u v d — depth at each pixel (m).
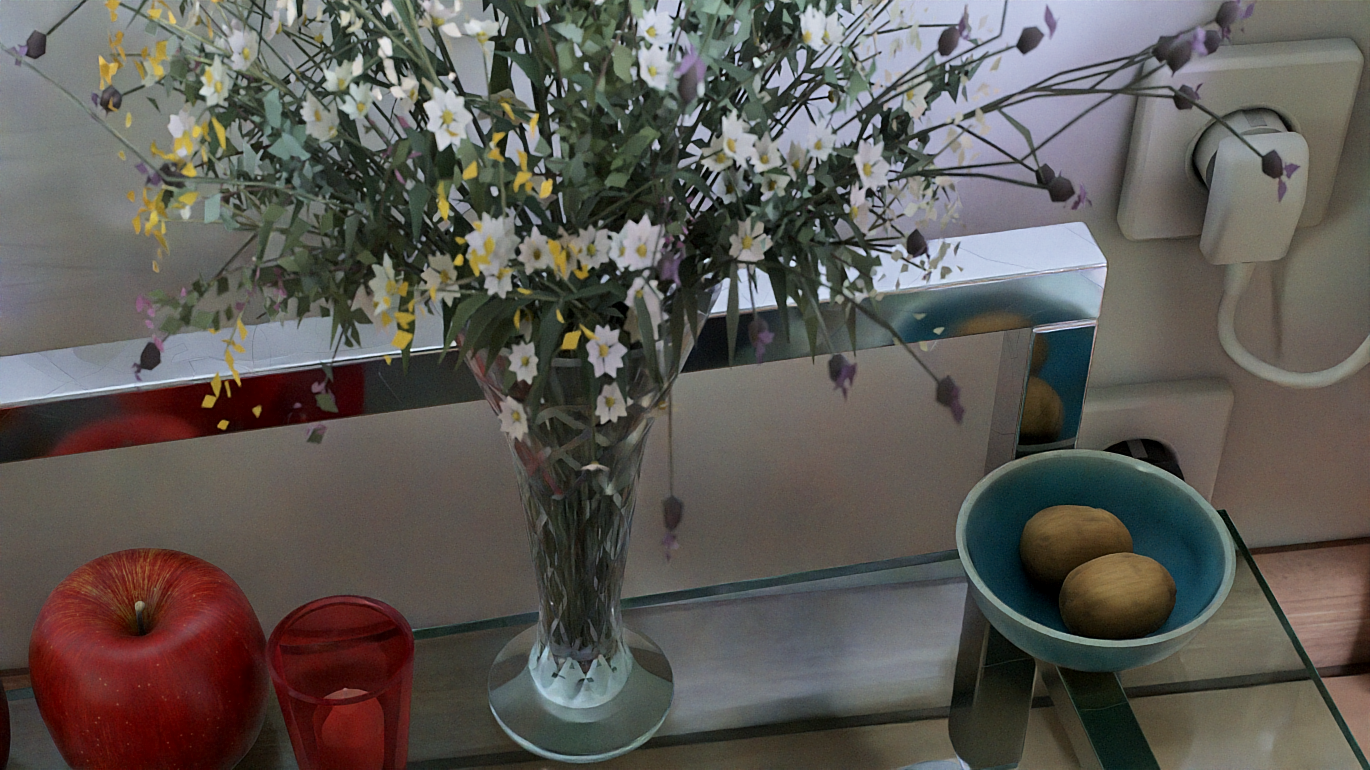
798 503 0.987
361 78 0.624
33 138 0.812
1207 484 1.000
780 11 0.622
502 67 0.655
